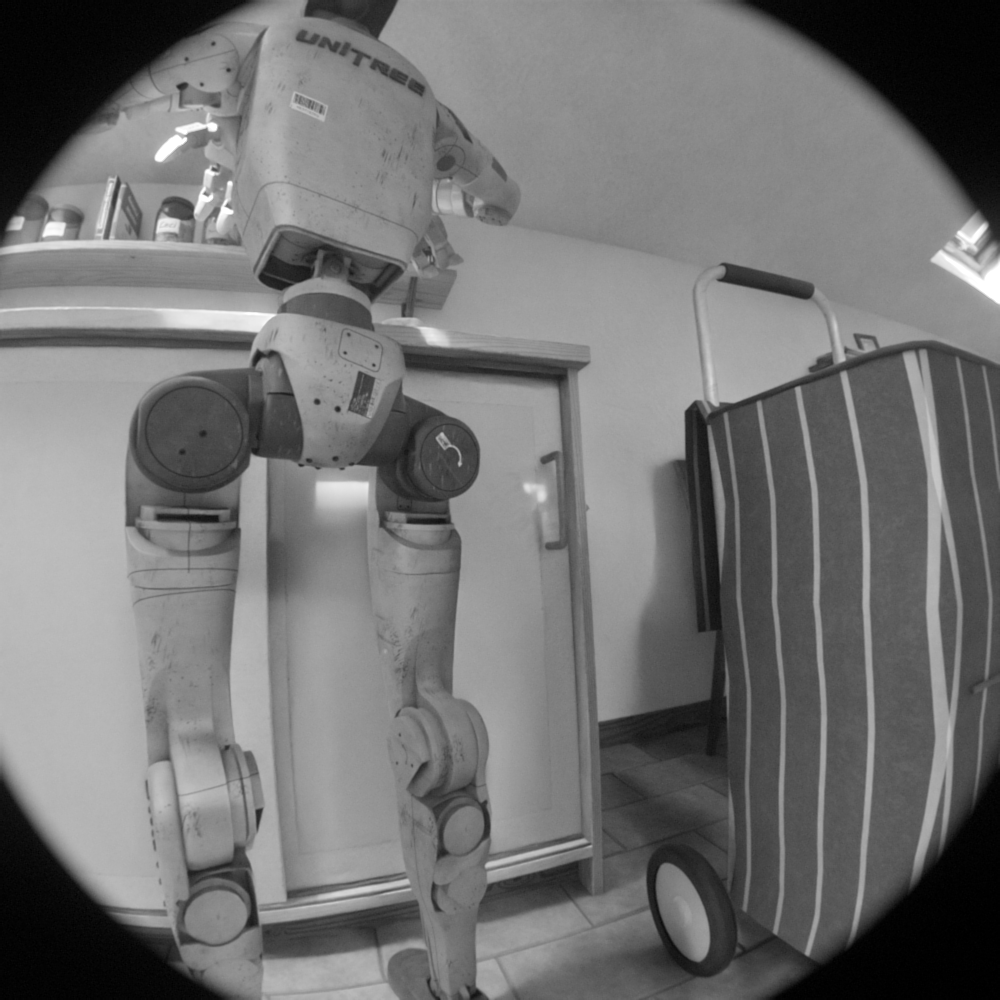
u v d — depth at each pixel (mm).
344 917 634
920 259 1680
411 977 514
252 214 430
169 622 365
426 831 462
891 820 333
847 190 1393
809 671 429
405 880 644
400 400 462
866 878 346
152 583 360
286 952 582
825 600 412
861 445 386
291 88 400
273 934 600
